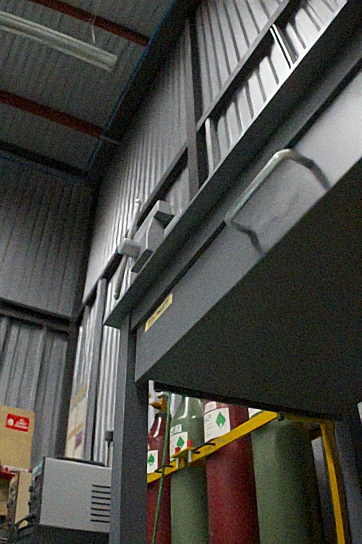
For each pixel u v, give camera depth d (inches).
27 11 198.58
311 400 37.24
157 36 208.86
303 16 94.46
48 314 205.09
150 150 180.62
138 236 38.95
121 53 221.92
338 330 28.49
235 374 32.66
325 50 20.67
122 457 29.56
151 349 31.80
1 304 195.25
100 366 152.89
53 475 80.22
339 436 42.79
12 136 249.79
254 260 23.00
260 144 25.12
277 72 100.25
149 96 220.88
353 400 37.92
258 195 24.62
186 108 141.99
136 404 32.56
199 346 29.32
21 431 164.71
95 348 155.61
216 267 26.58
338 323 27.83
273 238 22.01
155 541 64.73
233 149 25.36
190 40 169.01
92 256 220.48
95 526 78.05
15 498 95.22
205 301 26.54
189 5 191.88
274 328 27.94
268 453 48.12
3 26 118.21
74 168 266.80
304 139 22.03
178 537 58.05
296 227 20.84
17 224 225.35
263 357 30.81
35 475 83.97
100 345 162.12
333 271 23.77
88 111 243.91
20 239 222.18
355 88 19.27
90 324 183.58
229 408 60.40
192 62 156.07
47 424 175.13
